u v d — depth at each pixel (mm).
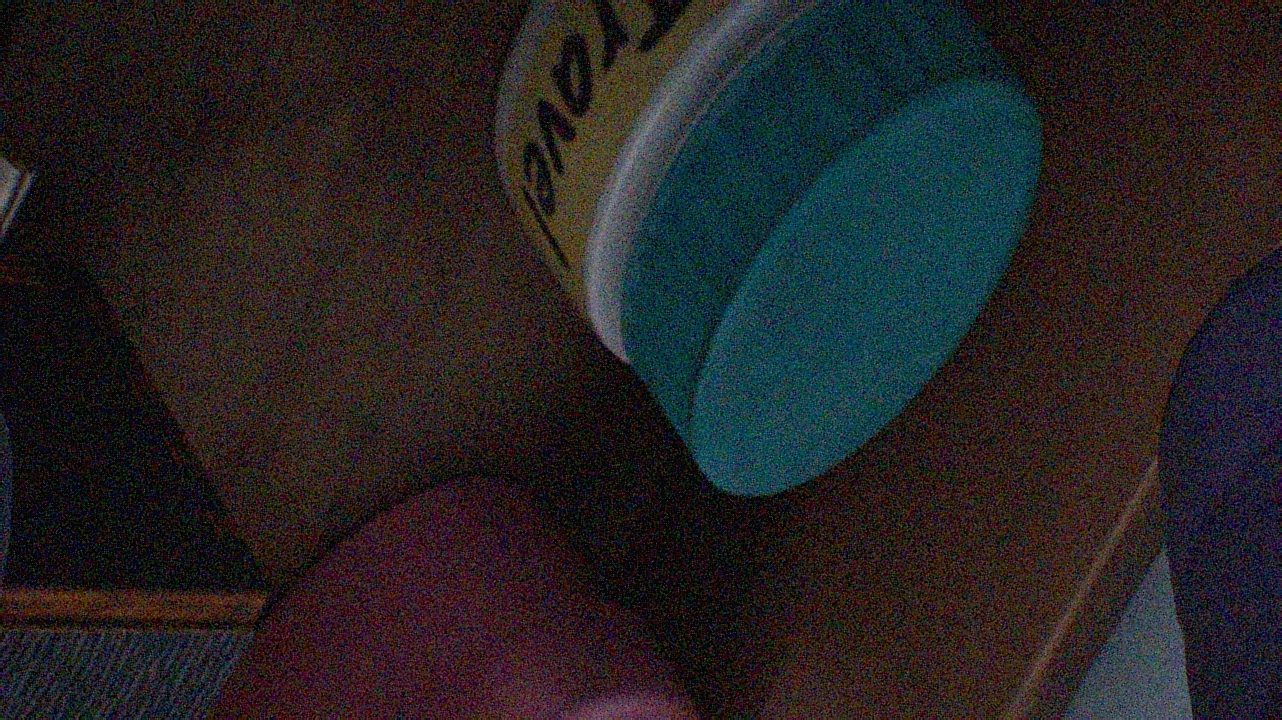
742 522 430
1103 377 388
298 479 381
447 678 384
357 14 336
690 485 436
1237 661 84
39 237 323
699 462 352
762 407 354
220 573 309
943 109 340
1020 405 397
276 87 334
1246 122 372
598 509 434
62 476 301
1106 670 411
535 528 407
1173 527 90
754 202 336
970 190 356
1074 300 390
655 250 345
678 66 341
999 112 348
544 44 350
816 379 359
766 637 428
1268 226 371
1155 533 394
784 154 336
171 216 336
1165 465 91
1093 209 387
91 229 328
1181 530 90
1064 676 402
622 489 435
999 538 401
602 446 425
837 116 335
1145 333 384
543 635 389
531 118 353
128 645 302
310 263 357
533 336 397
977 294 371
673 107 342
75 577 292
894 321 363
